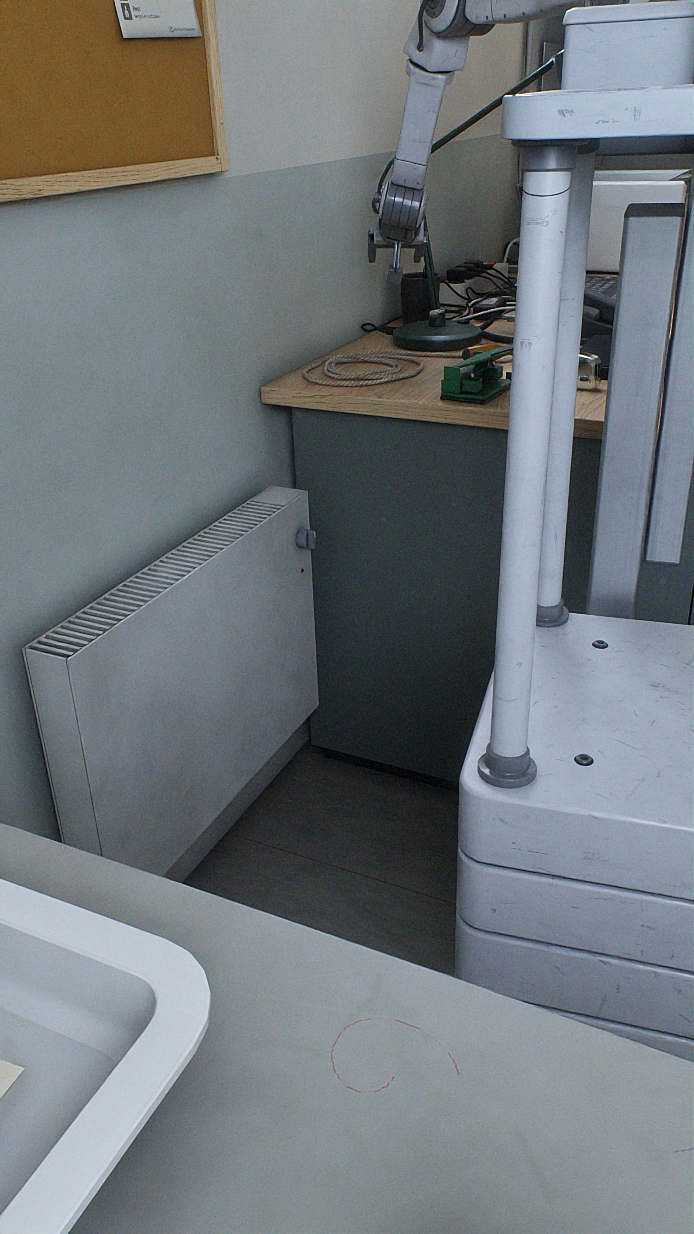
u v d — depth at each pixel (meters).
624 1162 0.265
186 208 1.355
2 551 1.157
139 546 1.393
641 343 1.017
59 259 1.157
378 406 1.526
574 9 0.982
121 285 1.262
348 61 1.684
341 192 1.742
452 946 1.514
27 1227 0.225
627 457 1.073
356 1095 0.284
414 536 1.634
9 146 1.048
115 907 0.353
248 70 1.430
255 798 1.838
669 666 1.027
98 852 1.297
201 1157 0.269
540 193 0.679
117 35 1.163
